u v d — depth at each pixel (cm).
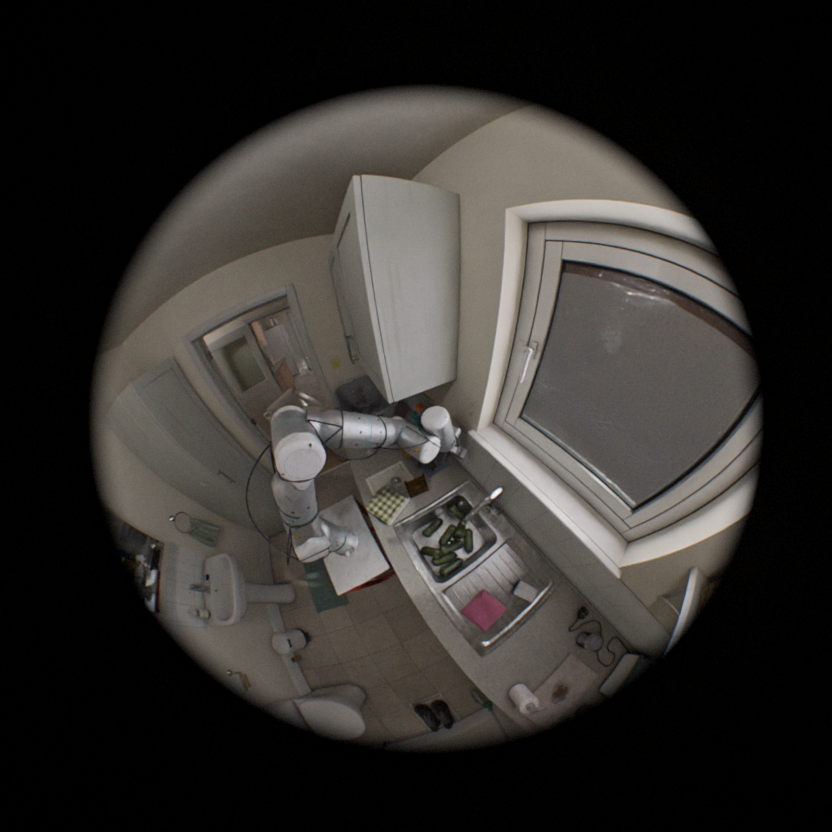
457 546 73.8
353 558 62.6
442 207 26.3
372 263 30.5
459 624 38.7
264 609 56.8
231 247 28.9
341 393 130.1
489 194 19.6
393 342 47.3
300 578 99.0
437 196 23.4
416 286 39.8
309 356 112.0
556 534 47.0
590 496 41.6
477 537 80.4
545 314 37.2
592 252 17.7
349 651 55.3
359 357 83.9
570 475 48.2
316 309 95.6
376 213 22.3
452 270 41.2
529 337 45.5
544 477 54.2
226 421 90.8
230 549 68.4
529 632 30.4
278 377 276.4
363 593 98.4
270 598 61.6
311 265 74.5
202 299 40.0
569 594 37.8
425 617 42.0
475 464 84.8
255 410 207.6
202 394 68.0
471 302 46.1
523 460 61.1
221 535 67.5
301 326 95.5
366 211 21.0
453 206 26.8
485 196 20.7
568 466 48.4
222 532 70.2
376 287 35.0
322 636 61.2
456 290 46.3
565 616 30.8
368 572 58.1
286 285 73.0
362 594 97.6
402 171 23.6
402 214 24.6
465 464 94.9
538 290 35.1
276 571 97.8
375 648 61.0
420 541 81.0
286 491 26.2
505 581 50.5
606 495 35.9
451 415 88.6
